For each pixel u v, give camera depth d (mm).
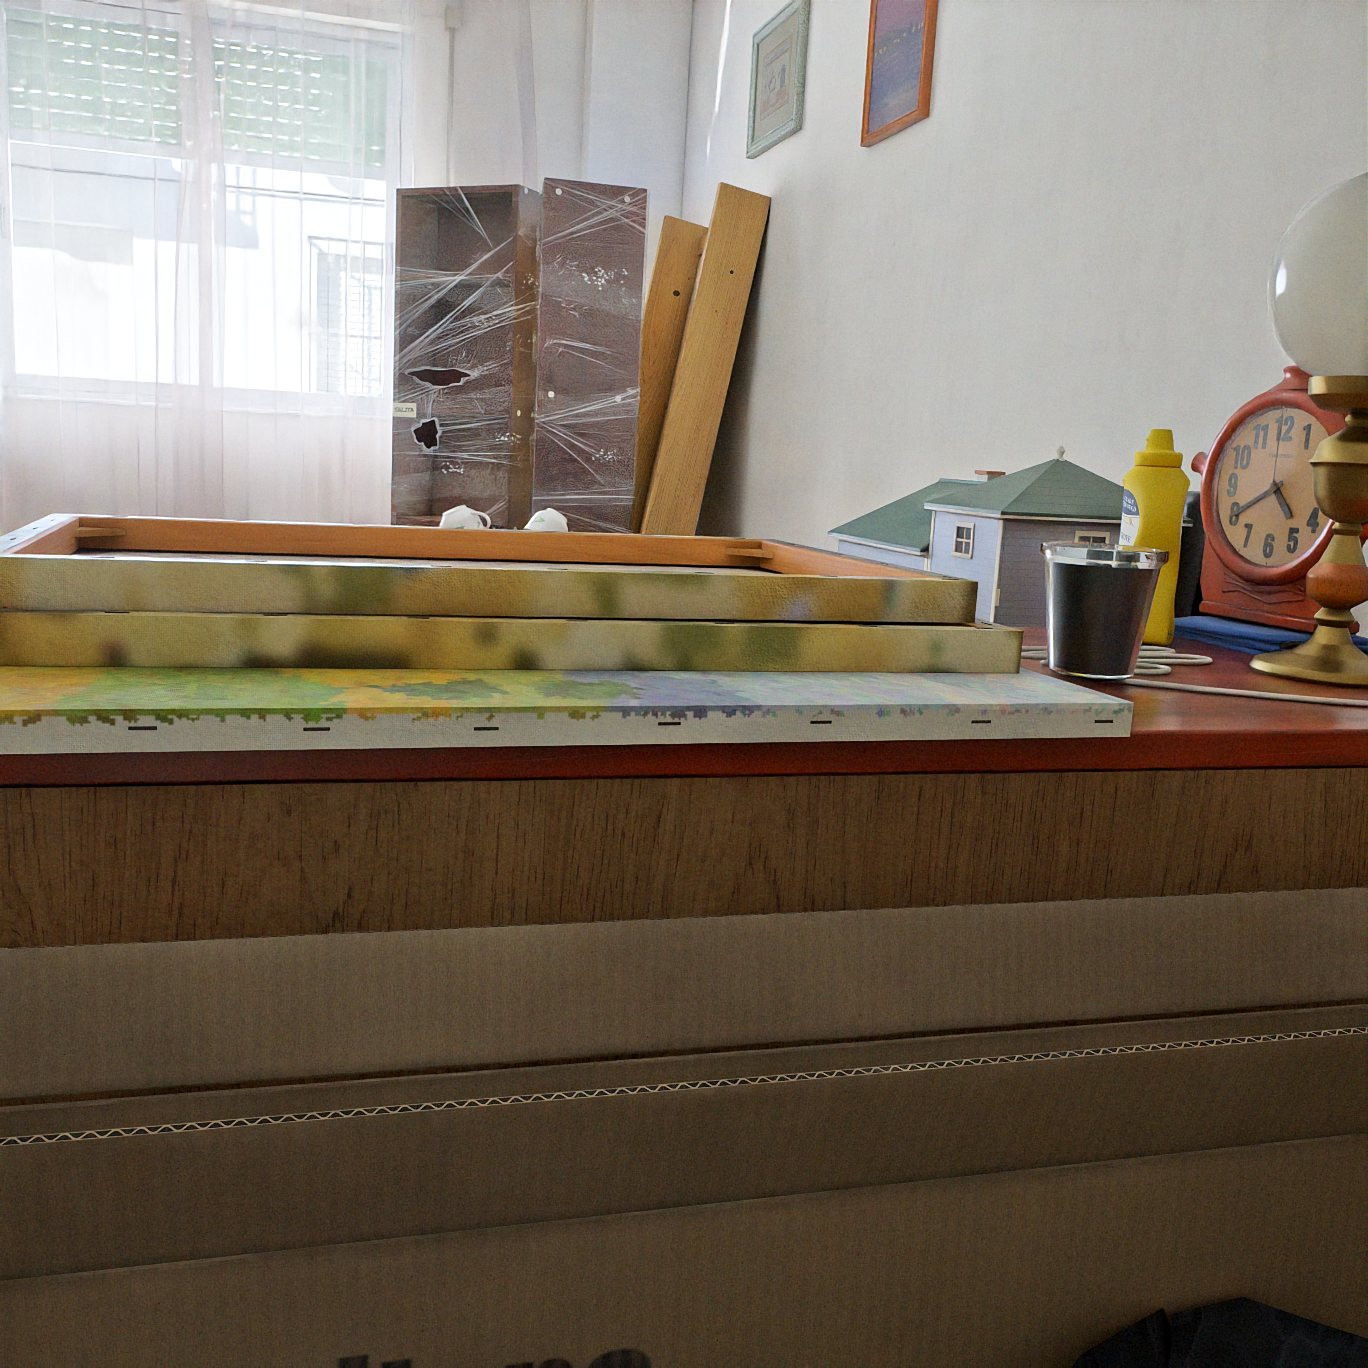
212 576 716
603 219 3218
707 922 645
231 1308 467
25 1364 451
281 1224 460
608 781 691
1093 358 1901
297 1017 591
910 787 740
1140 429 1793
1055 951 697
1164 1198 574
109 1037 569
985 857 762
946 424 2339
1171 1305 585
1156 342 1760
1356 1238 609
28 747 579
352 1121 444
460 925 683
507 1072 616
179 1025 577
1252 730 798
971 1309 556
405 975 604
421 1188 468
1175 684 932
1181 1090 547
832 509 2845
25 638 673
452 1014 610
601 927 630
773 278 3215
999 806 758
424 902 676
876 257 2631
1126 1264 574
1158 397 1756
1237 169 1608
